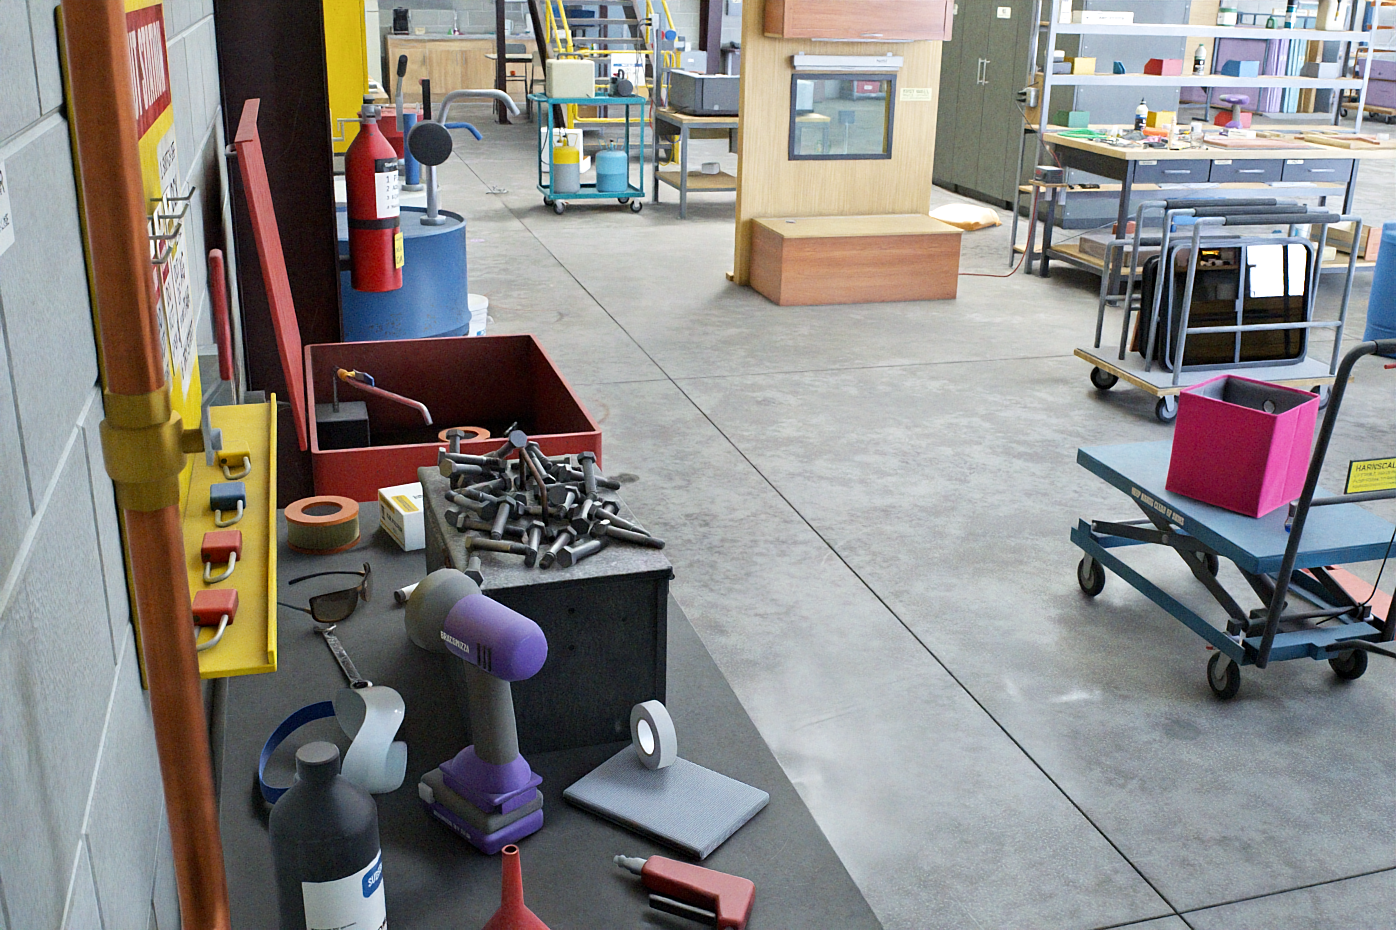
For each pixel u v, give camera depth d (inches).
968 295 310.88
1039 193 328.17
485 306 222.93
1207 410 138.03
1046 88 319.30
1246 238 241.20
